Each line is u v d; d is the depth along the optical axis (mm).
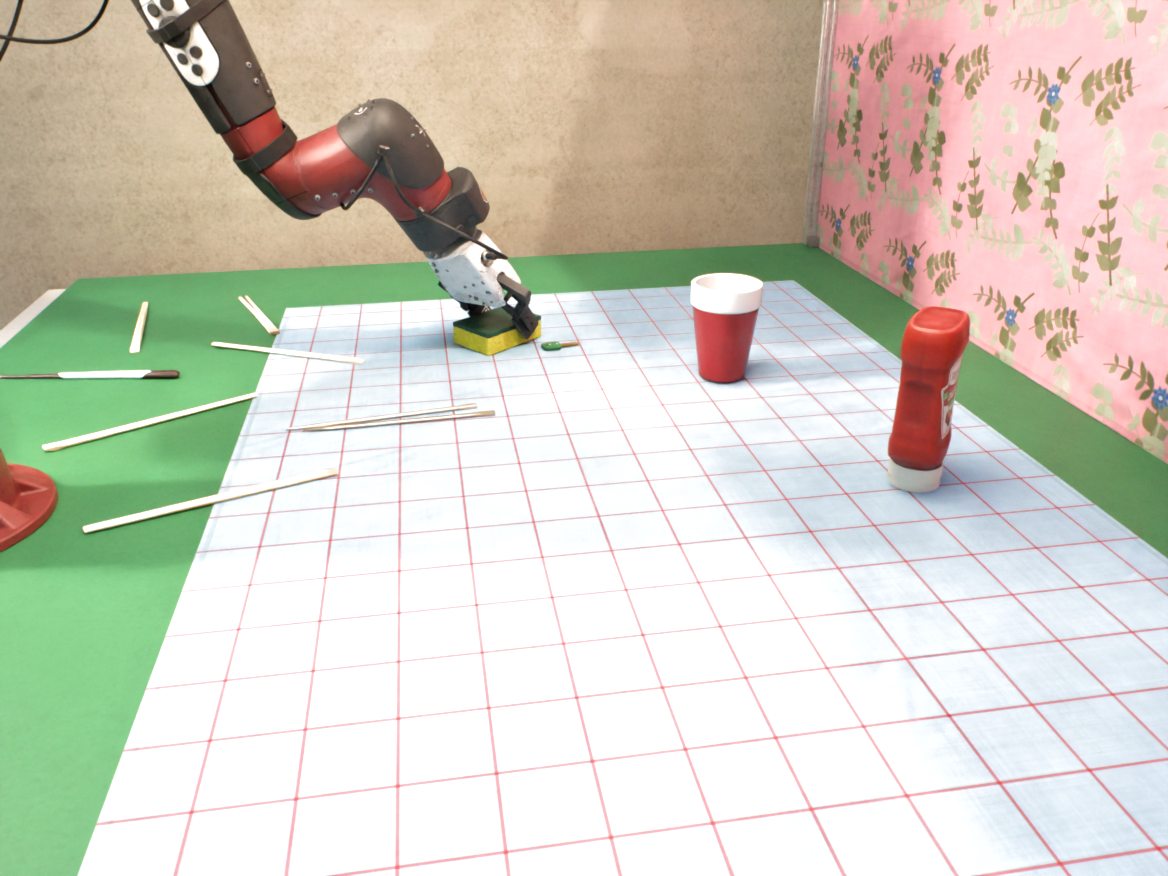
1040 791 568
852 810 556
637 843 536
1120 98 984
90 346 1299
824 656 685
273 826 549
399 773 585
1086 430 1030
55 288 1674
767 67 1776
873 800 563
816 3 1747
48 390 1156
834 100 1651
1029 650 689
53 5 1501
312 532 847
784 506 883
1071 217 1072
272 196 1105
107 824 551
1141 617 724
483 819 552
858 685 656
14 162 1580
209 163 1643
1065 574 777
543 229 1813
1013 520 856
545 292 1514
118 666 682
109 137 1594
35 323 1391
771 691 651
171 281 1588
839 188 1658
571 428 1043
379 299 1486
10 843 540
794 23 1753
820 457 974
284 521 865
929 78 1343
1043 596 750
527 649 694
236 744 609
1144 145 956
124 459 984
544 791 571
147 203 1648
